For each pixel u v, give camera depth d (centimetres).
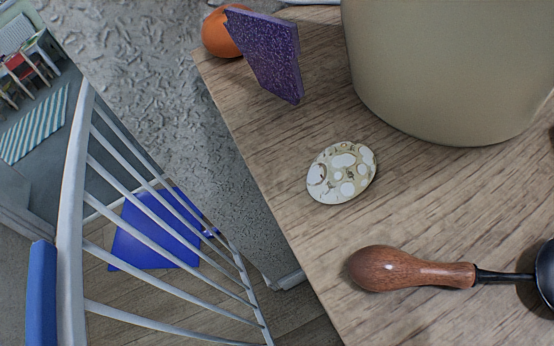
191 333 36.5
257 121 18.2
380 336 9.7
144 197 127.4
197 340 85.7
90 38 22.9
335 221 13.1
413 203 12.6
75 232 23.8
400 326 9.8
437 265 9.6
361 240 12.3
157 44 26.4
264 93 19.8
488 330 8.6
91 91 40.3
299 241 13.0
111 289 103.7
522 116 11.2
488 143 12.7
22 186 151.9
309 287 88.7
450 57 9.8
